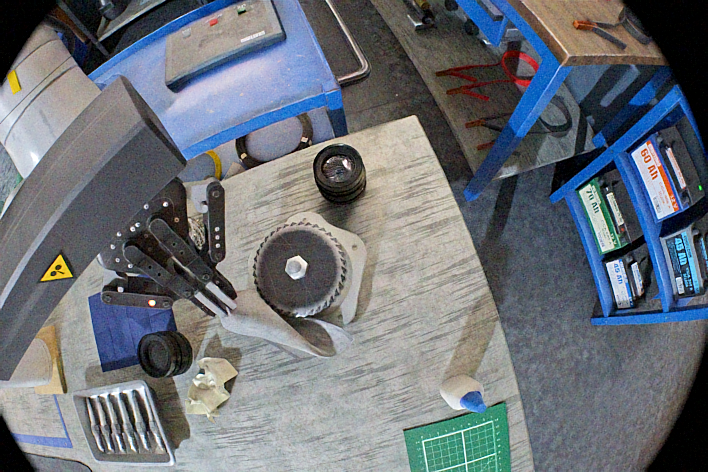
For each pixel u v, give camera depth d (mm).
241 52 557
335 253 330
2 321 61
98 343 426
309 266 333
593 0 454
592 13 444
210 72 571
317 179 373
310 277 330
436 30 1262
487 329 381
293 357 398
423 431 363
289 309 324
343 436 373
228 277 424
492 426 353
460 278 396
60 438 399
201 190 217
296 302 326
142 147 72
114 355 420
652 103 697
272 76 551
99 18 1787
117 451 386
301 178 440
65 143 69
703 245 506
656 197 667
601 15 443
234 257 429
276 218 433
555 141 1112
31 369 360
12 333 68
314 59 550
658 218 680
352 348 393
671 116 591
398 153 434
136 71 607
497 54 1212
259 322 291
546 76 533
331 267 329
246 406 391
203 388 393
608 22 416
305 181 439
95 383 414
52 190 65
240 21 566
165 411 397
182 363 372
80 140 68
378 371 385
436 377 377
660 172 617
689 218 680
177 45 574
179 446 386
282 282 332
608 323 1016
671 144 570
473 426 357
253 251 384
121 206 80
